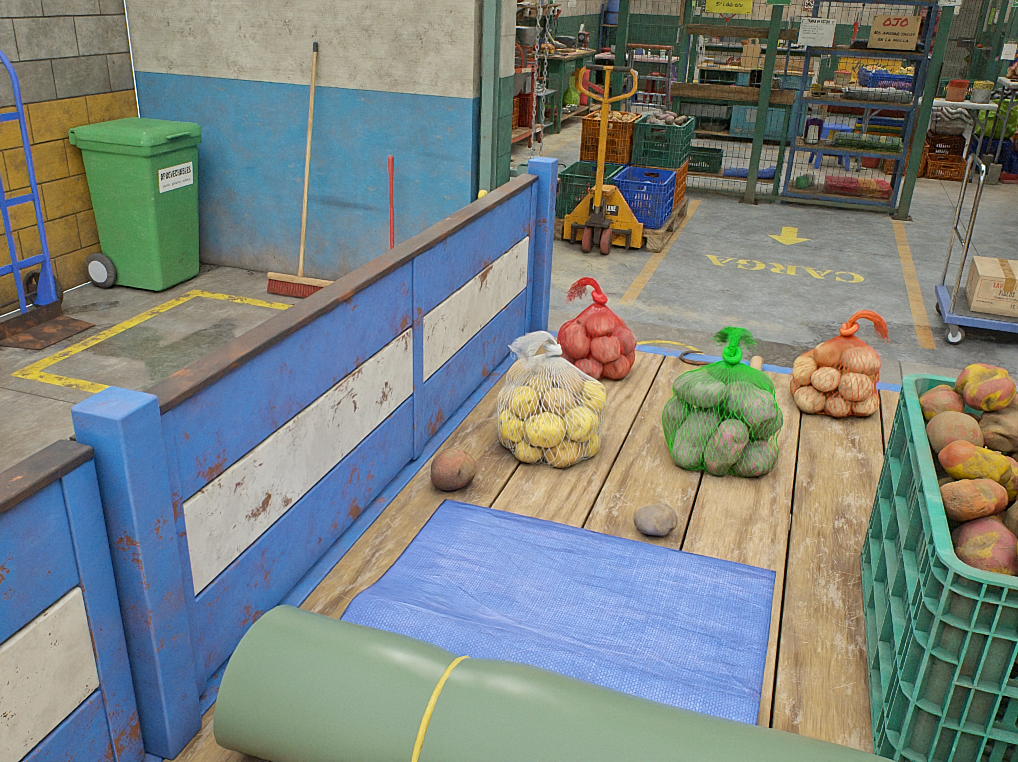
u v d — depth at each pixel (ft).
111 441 2.753
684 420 5.425
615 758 2.786
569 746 2.819
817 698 3.710
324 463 4.262
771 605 4.249
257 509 3.753
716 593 4.307
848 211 24.530
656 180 21.240
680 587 4.338
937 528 3.041
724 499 5.113
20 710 2.664
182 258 16.621
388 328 4.697
